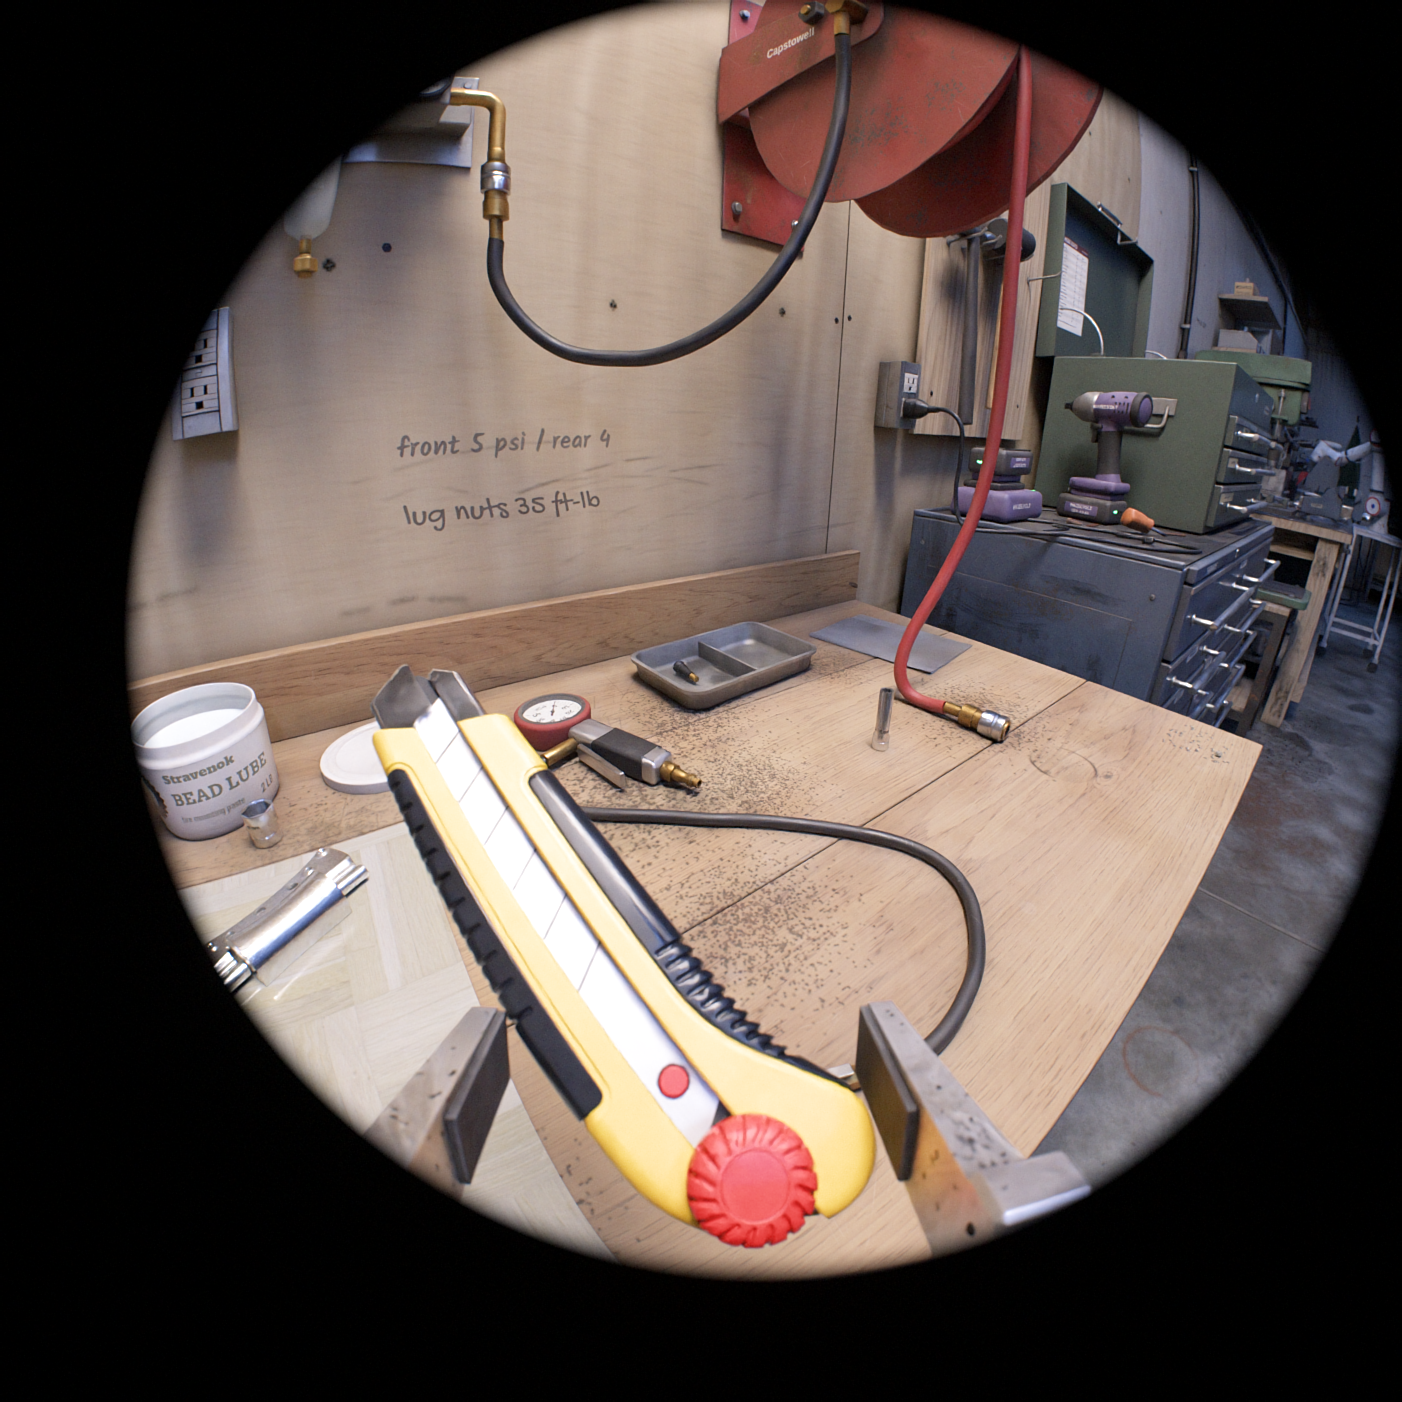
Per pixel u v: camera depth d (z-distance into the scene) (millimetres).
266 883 336
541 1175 204
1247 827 1607
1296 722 2269
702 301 670
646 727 569
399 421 508
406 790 133
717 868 393
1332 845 1484
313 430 462
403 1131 70
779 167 557
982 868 400
